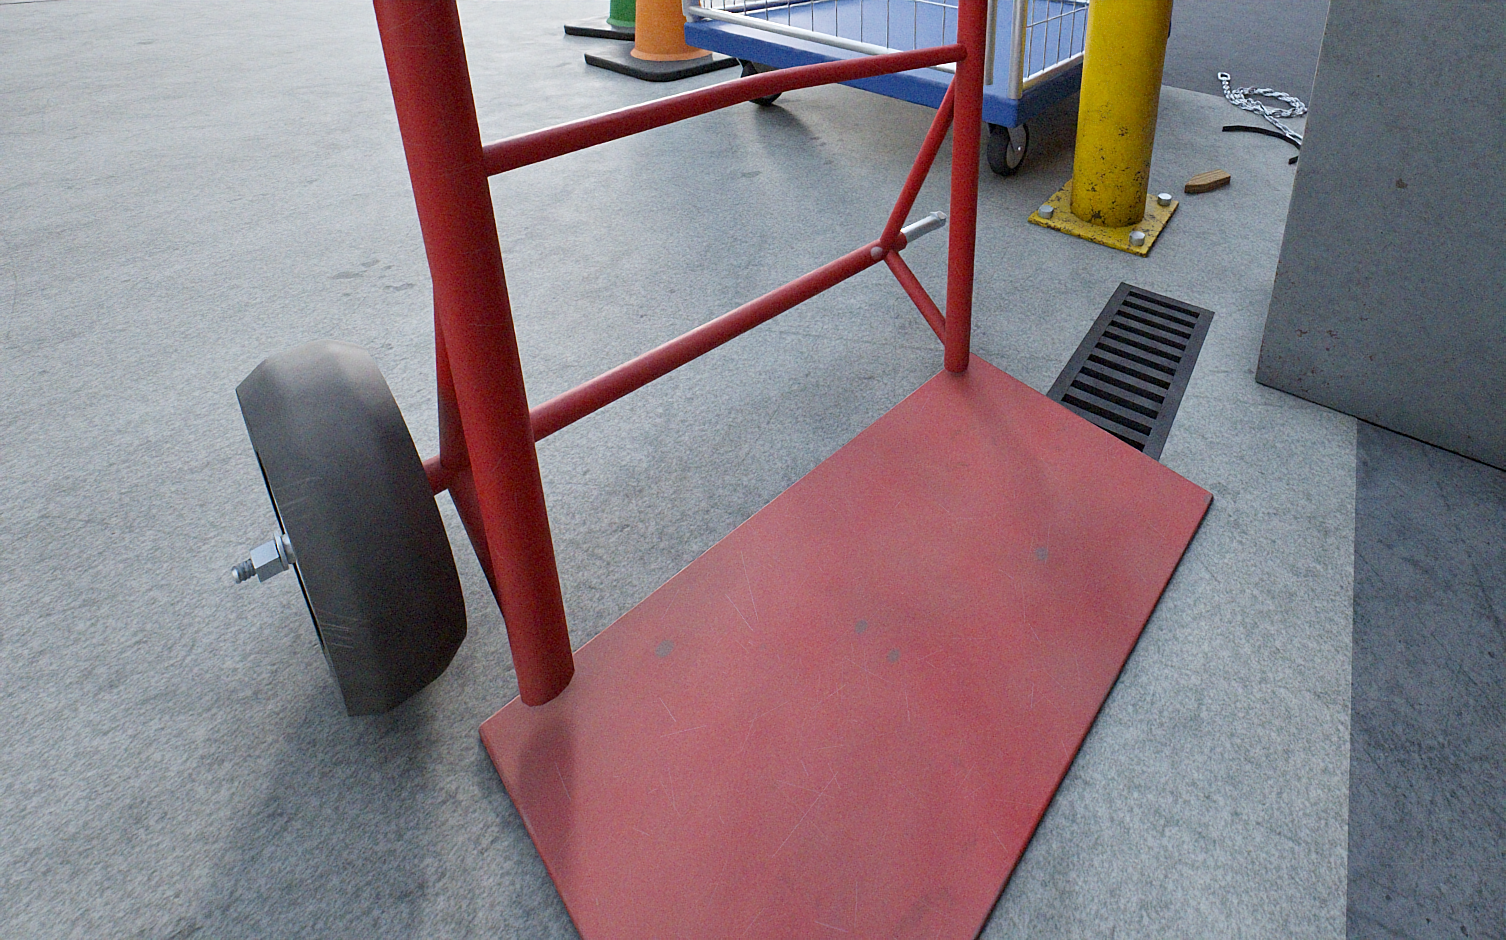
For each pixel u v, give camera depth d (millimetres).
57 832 318
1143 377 687
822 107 1342
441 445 387
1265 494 557
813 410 601
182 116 1057
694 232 863
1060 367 682
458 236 288
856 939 303
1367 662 439
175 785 336
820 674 401
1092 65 910
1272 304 656
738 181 1008
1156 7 871
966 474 543
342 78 1269
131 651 388
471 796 342
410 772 349
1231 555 503
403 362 613
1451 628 465
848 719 381
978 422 596
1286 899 332
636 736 366
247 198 850
